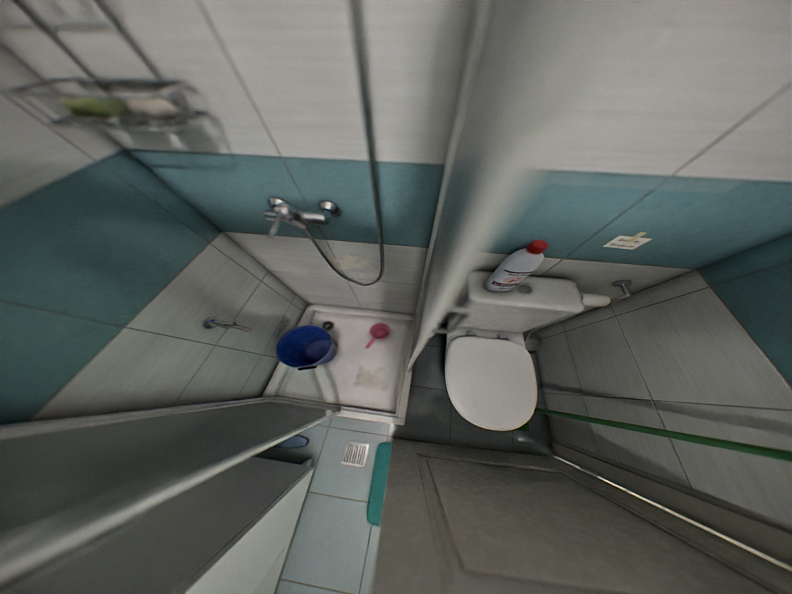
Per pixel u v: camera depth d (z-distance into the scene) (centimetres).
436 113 35.6
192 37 30.7
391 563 34.2
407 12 26.2
